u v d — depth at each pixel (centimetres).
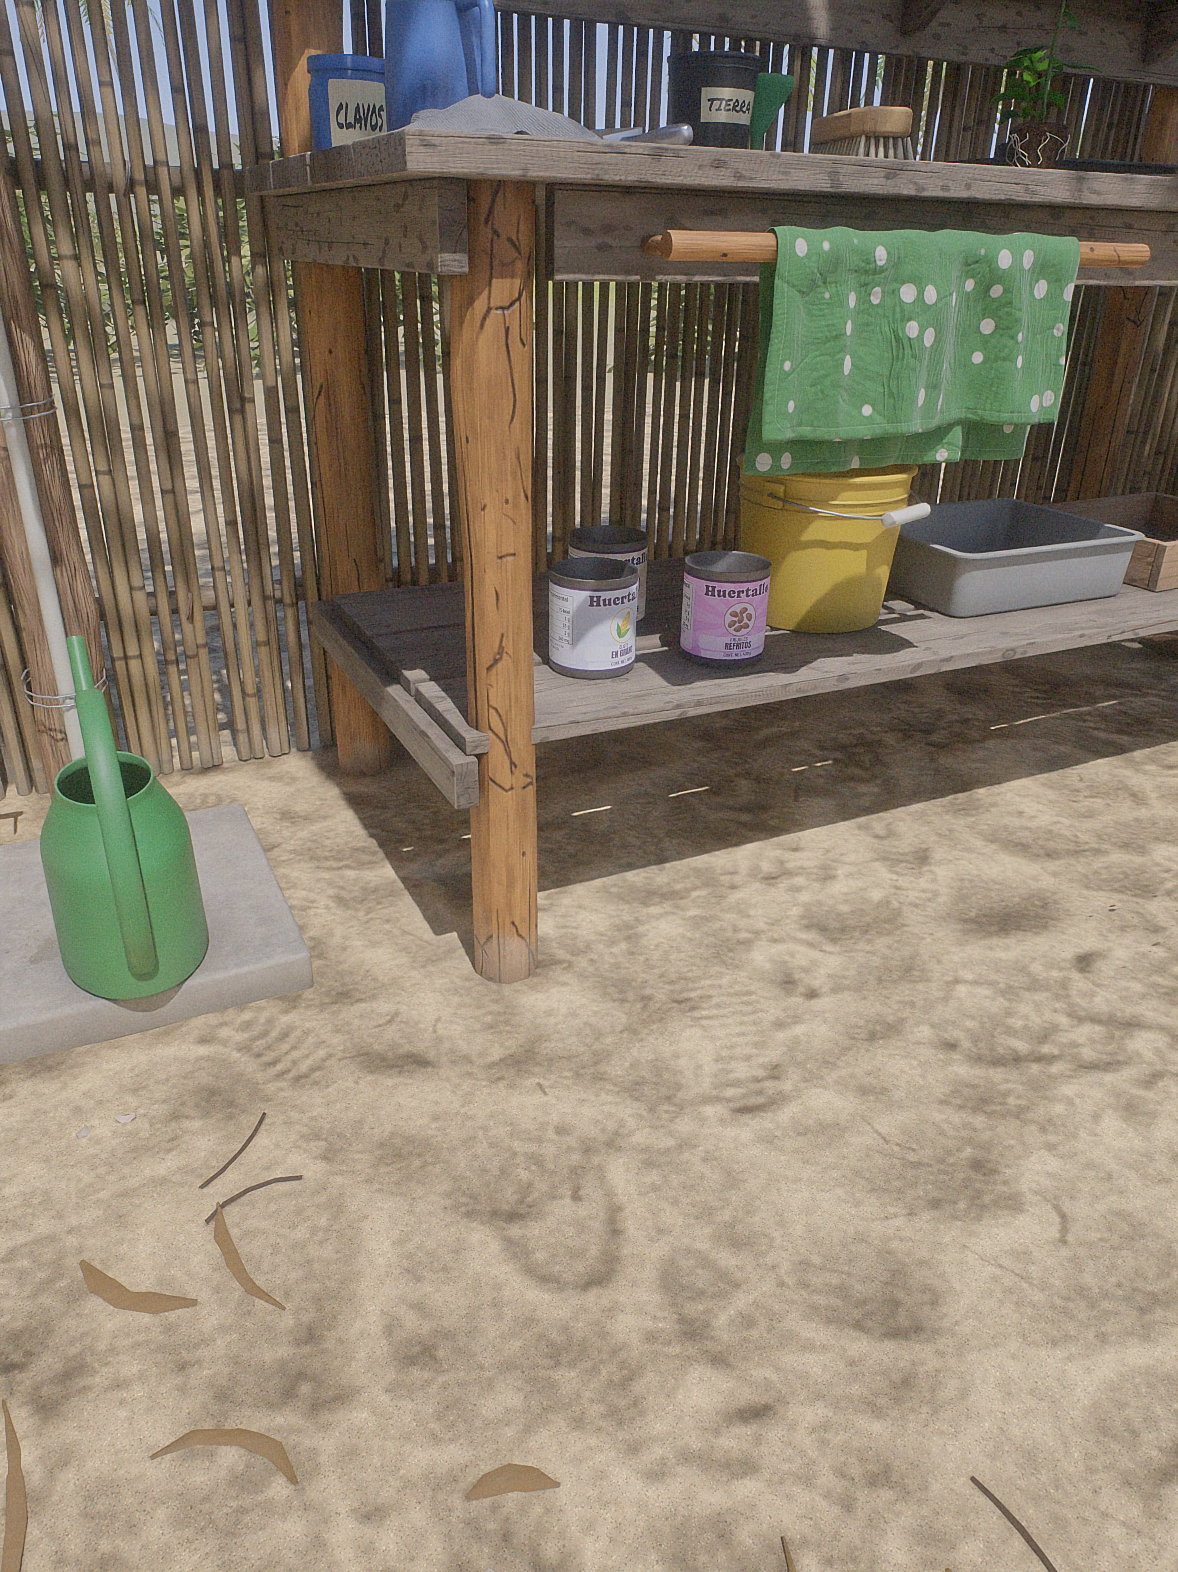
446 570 177.6
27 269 137.1
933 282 99.2
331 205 113.6
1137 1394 80.9
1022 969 128.4
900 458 111.0
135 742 166.2
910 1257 91.4
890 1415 78.9
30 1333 83.3
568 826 157.8
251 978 118.8
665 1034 117.1
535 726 113.7
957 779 175.3
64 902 109.0
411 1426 77.9
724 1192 97.5
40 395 129.3
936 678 215.3
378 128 121.6
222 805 161.8
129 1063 111.4
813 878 146.9
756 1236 93.3
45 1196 95.2
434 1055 113.3
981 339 106.5
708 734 189.4
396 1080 109.7
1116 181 112.2
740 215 99.9
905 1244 92.7
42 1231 91.8
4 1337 82.9
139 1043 114.2
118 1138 101.8
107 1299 86.0
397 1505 73.0
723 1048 115.5
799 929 135.8
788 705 202.2
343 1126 103.9
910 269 98.4
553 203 92.5
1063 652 231.0
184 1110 105.2
